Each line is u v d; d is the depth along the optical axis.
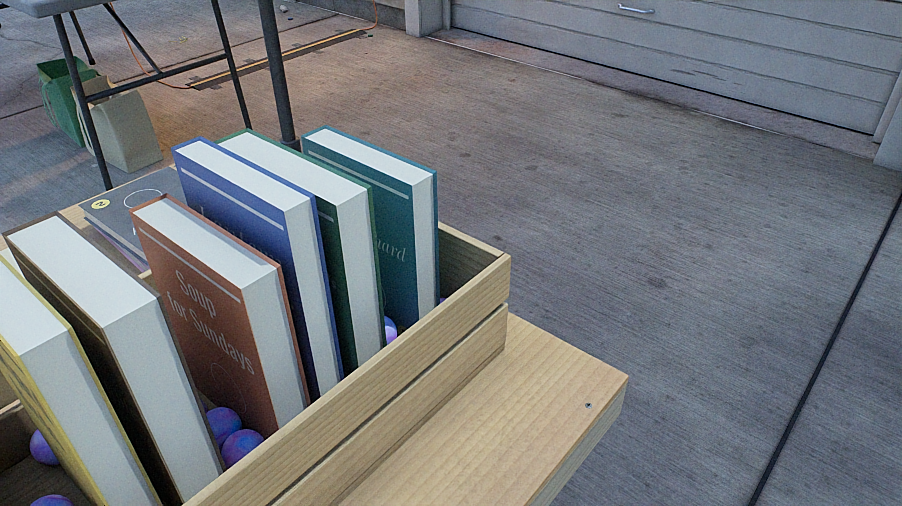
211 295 0.442
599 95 3.025
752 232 2.096
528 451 0.548
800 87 2.750
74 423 0.347
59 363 0.327
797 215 2.177
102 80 2.483
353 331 0.506
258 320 0.427
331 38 3.700
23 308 0.336
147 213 0.477
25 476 0.517
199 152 0.479
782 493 1.323
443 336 0.533
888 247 2.024
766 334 1.707
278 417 0.484
